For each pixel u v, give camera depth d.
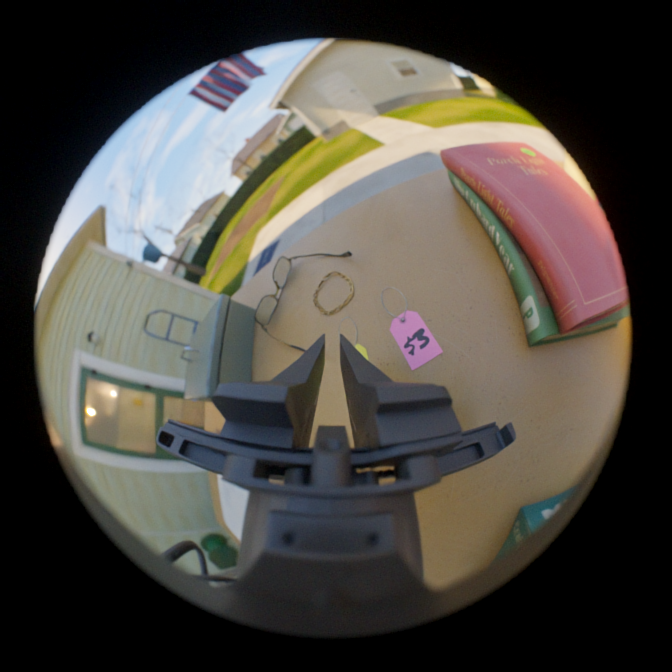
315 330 0.216
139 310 1.229
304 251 0.286
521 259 0.068
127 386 0.984
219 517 0.284
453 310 0.126
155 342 1.381
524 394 0.074
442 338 0.127
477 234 0.119
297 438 0.062
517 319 0.089
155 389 1.278
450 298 0.129
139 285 1.221
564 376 0.051
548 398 0.058
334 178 1.914
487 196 0.074
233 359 0.262
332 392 0.178
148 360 1.267
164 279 1.520
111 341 0.877
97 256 0.604
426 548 0.067
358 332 0.178
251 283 0.398
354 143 2.085
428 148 1.030
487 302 0.108
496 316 0.101
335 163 2.085
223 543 0.728
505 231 0.076
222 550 0.610
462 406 0.104
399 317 0.155
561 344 0.057
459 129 0.764
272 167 6.322
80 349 0.476
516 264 0.074
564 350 0.054
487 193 0.072
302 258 0.282
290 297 0.269
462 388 0.108
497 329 0.099
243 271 2.778
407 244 0.167
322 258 0.248
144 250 0.923
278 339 0.259
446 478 0.092
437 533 0.071
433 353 0.128
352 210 0.241
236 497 0.237
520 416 0.072
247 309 0.312
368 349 0.167
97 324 0.714
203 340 0.275
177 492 0.995
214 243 9.934
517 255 0.071
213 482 0.325
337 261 0.226
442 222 0.145
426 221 0.157
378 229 0.197
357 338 0.177
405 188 0.187
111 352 0.867
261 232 2.963
